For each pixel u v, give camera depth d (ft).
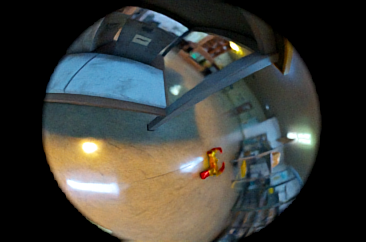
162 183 1.391
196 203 1.565
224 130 5.461
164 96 1.280
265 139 11.665
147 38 0.716
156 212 0.855
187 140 2.469
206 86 0.745
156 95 1.161
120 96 0.753
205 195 1.935
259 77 9.410
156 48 1.006
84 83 0.388
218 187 2.569
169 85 3.008
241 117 24.642
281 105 6.127
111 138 1.126
